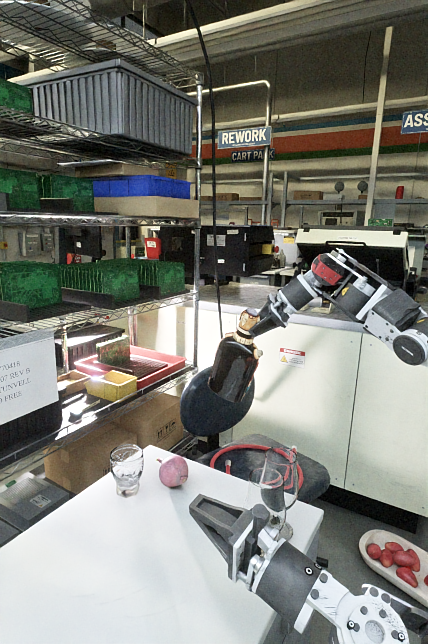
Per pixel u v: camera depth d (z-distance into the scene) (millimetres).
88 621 640
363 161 6678
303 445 1996
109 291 1501
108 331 2254
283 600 360
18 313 1260
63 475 1652
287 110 7150
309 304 2096
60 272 1592
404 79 6161
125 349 1984
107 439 1700
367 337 1733
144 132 1397
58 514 872
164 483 947
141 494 941
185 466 959
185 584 709
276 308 802
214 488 968
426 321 678
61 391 1390
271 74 7171
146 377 1713
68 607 663
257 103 7402
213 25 3069
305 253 2164
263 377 2038
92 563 749
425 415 1673
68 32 1340
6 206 1198
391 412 1743
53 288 1461
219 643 611
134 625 635
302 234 2094
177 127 1558
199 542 803
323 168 7027
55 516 865
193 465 1058
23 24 1286
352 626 326
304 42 3756
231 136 4821
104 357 1864
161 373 1809
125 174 1521
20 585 701
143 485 974
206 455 1590
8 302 1277
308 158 7123
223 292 2461
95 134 1315
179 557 766
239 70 7455
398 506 1808
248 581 392
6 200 1195
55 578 716
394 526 1888
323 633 1386
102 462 1592
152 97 1405
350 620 329
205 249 2113
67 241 2866
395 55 6161
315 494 1416
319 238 2043
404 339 663
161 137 1483
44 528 831
